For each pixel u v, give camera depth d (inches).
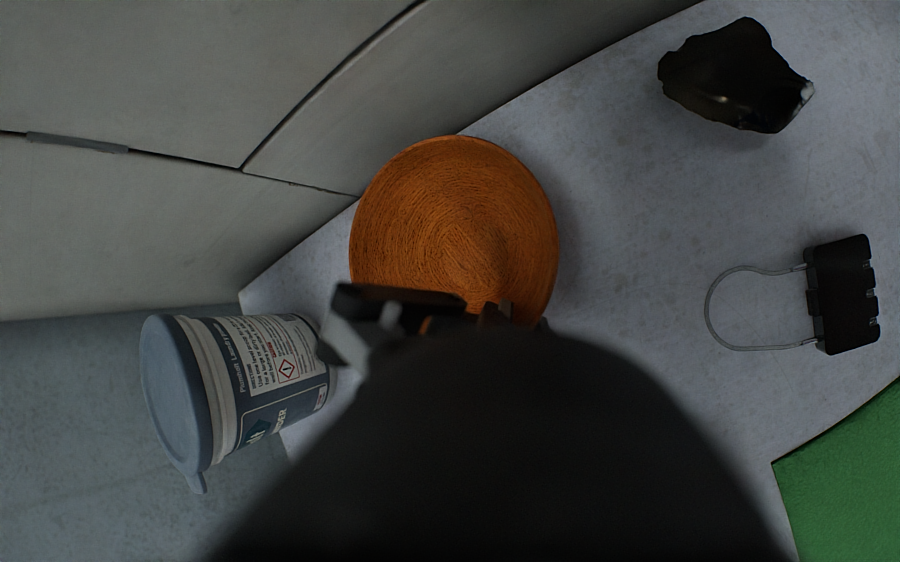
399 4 4.81
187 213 7.67
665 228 6.87
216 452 7.33
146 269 9.07
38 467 6.09
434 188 8.41
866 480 4.19
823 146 5.02
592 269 7.64
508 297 7.95
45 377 7.49
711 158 6.31
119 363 10.20
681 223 6.70
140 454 9.52
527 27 6.21
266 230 10.47
